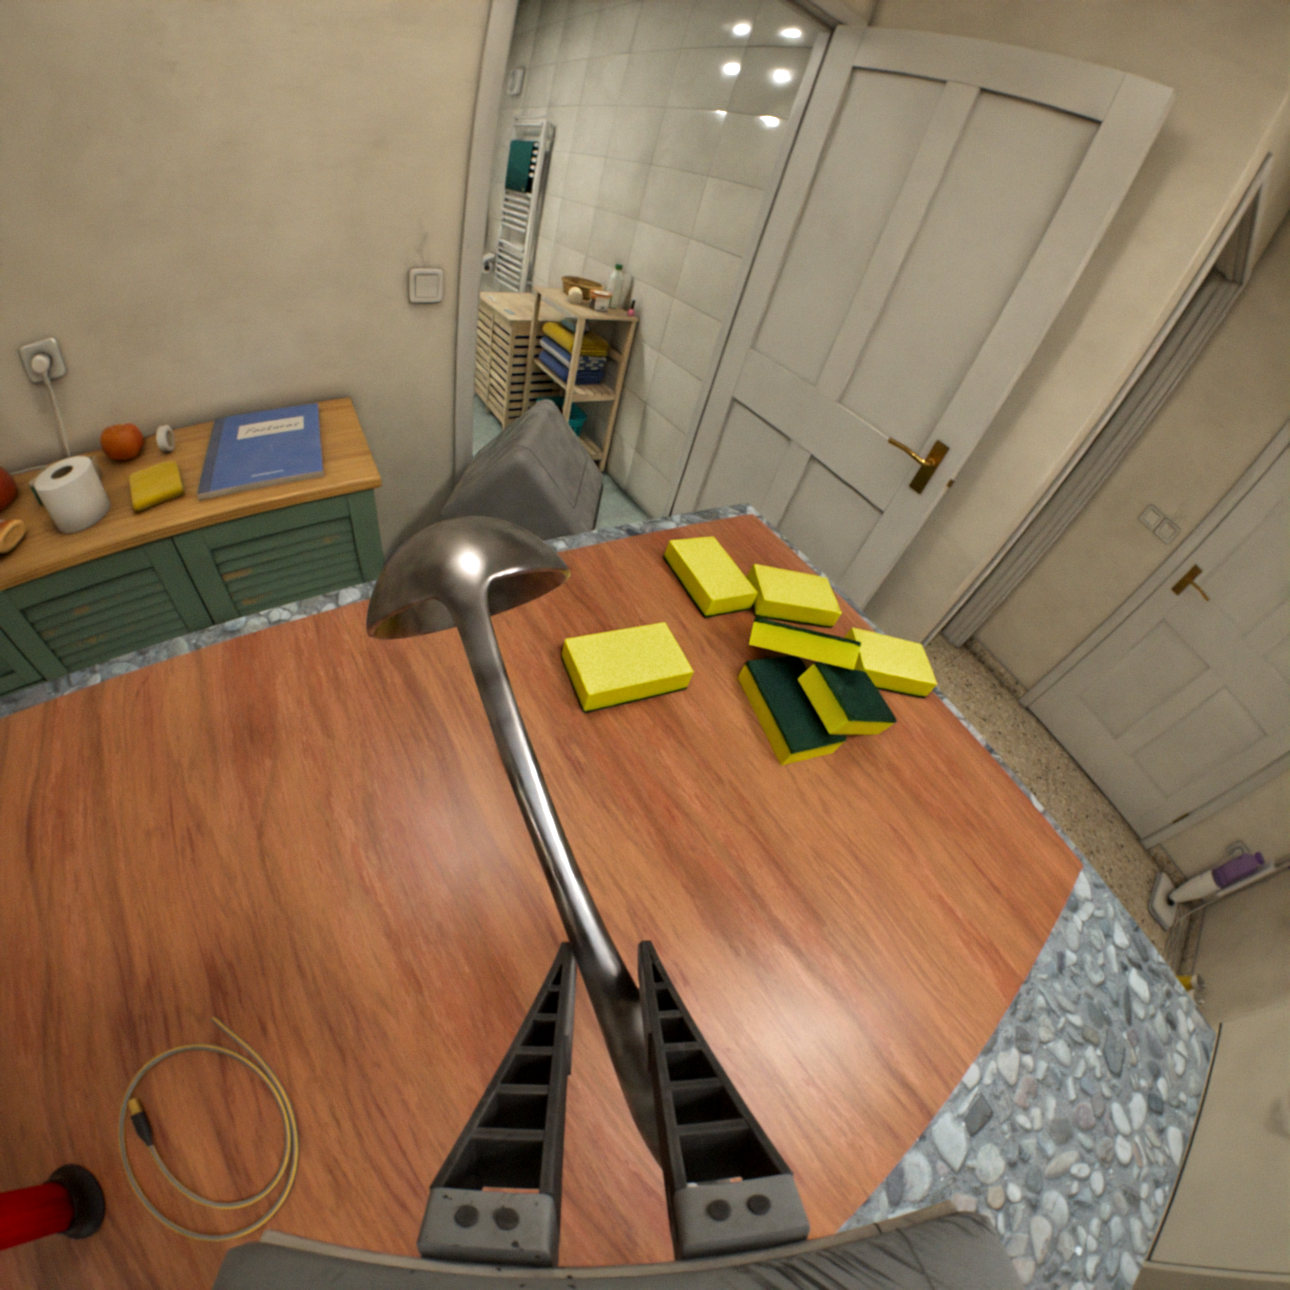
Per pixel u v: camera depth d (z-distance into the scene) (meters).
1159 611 1.663
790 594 0.776
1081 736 2.088
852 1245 0.057
